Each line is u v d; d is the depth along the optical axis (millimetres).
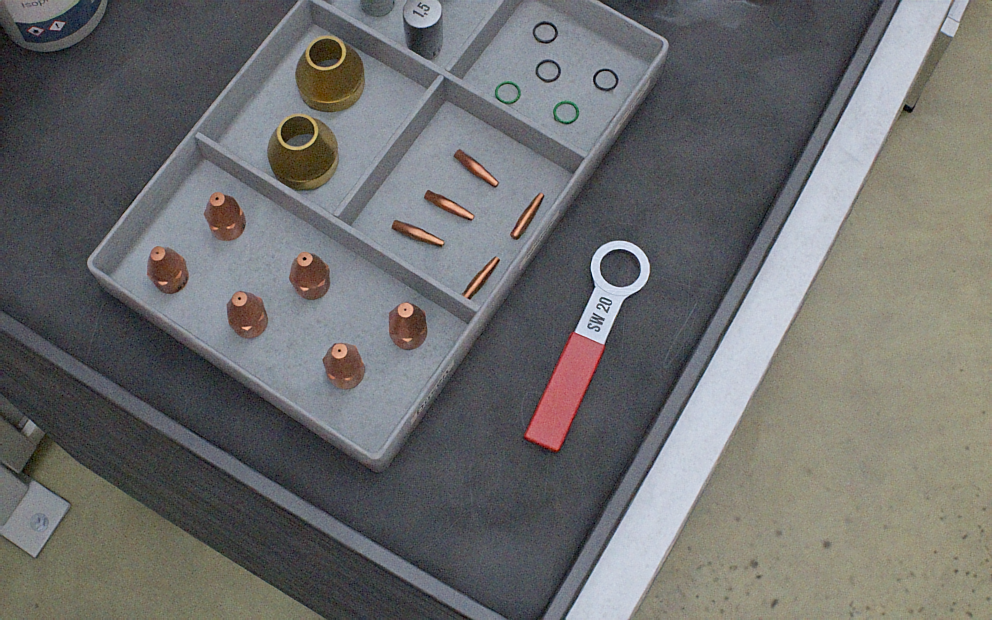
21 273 782
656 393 758
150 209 779
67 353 742
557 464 744
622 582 750
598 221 795
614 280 782
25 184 803
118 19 844
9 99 824
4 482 1540
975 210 1761
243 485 718
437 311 772
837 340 1696
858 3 850
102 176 805
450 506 735
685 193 802
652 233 793
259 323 753
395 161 798
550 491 739
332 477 741
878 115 854
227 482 745
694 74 830
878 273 1728
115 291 755
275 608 1575
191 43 837
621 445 748
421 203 795
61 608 1571
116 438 908
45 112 820
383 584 763
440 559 725
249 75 799
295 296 775
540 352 767
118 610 1572
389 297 775
